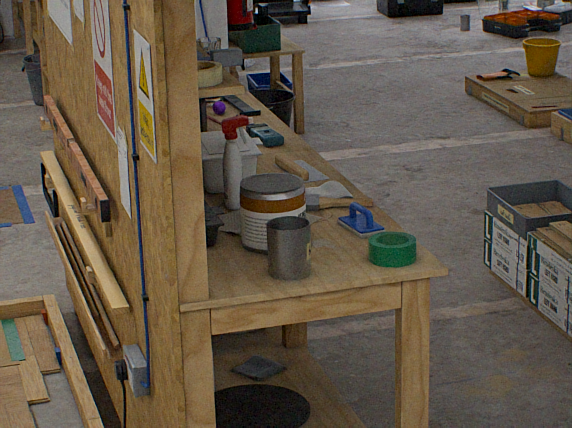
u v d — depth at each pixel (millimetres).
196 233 3048
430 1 10179
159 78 2897
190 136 2969
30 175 6840
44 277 5563
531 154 6916
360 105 7873
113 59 3427
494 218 5278
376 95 8072
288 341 4335
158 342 3304
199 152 2987
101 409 4473
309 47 9309
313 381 4120
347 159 6918
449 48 9179
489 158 6870
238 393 4025
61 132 4326
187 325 3116
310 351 4840
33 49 9142
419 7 10179
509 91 7718
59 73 4567
